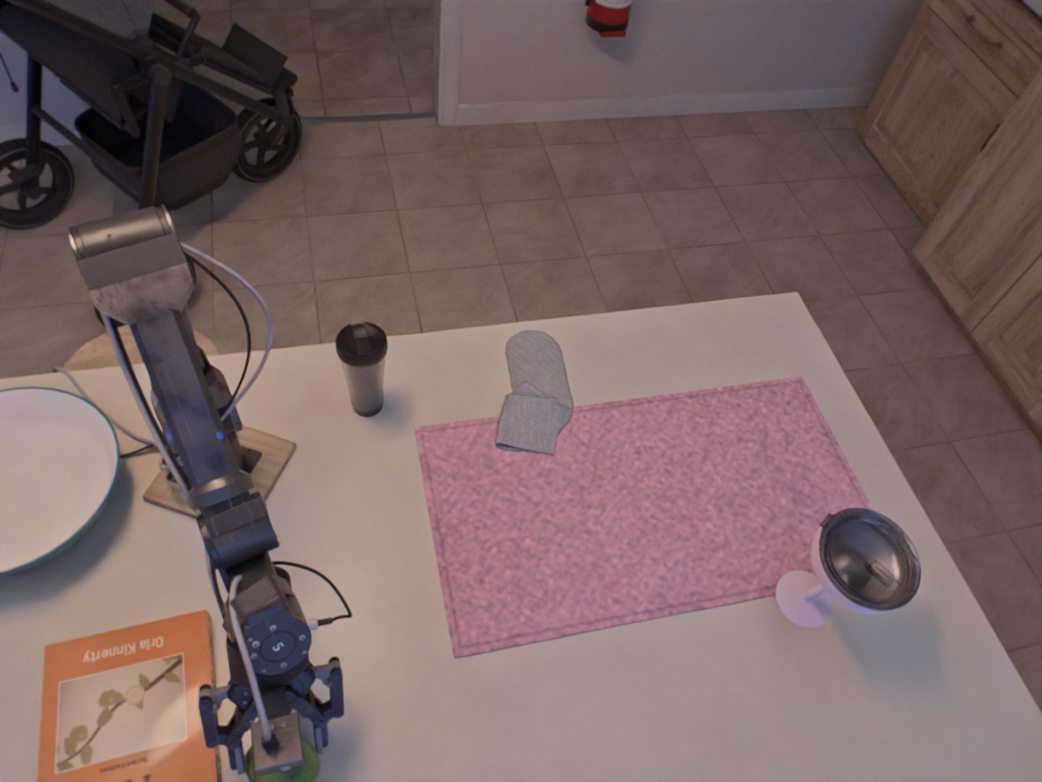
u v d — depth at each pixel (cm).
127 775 79.0
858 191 305.6
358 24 334.5
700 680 94.1
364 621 93.7
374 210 267.8
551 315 248.7
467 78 286.8
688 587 100.6
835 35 310.0
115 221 66.6
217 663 88.9
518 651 93.7
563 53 287.8
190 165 220.7
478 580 97.9
